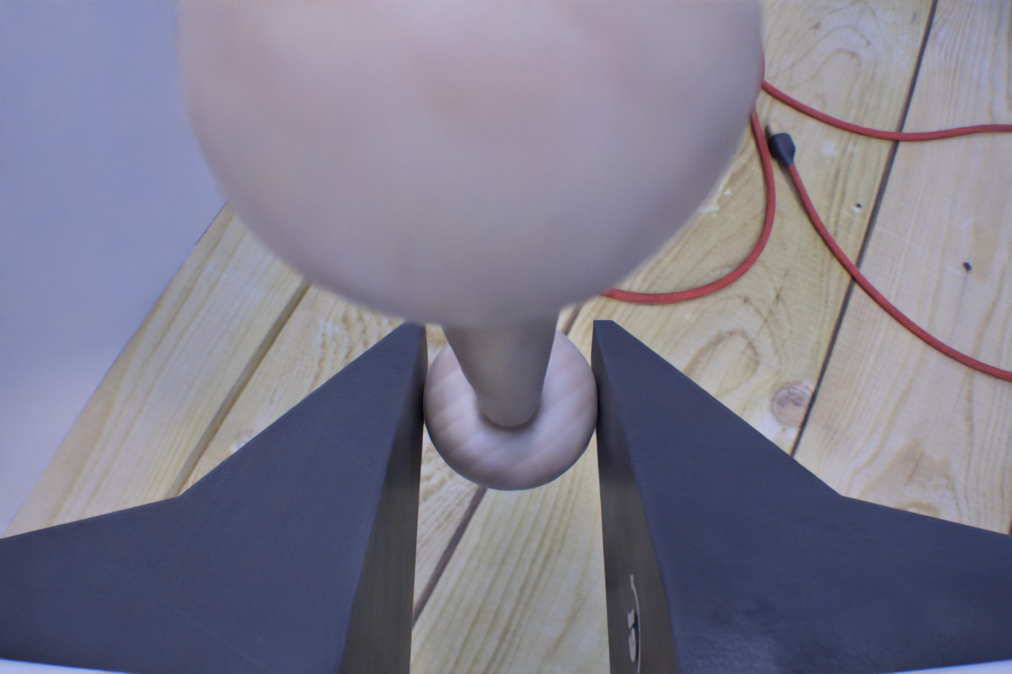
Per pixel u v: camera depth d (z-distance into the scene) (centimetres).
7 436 32.5
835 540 5.8
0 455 32.5
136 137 32.6
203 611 5.2
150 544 5.8
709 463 7.0
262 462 7.0
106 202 32.6
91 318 35.2
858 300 41.6
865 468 38.0
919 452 38.4
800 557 5.7
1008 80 48.7
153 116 33.0
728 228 42.9
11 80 24.7
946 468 38.2
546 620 34.8
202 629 5.0
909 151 45.7
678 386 8.5
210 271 40.7
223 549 5.8
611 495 8.4
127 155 32.6
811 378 39.8
